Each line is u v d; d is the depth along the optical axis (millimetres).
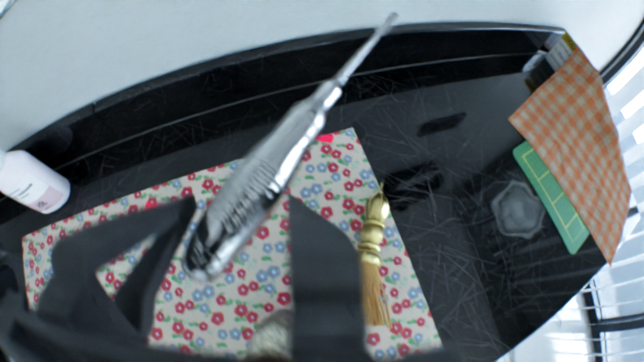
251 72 378
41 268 306
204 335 310
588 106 453
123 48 274
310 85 447
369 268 325
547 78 526
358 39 385
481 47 484
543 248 382
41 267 307
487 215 394
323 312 69
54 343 52
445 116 449
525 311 346
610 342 1120
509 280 361
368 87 455
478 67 503
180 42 307
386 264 358
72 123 307
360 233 347
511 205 402
